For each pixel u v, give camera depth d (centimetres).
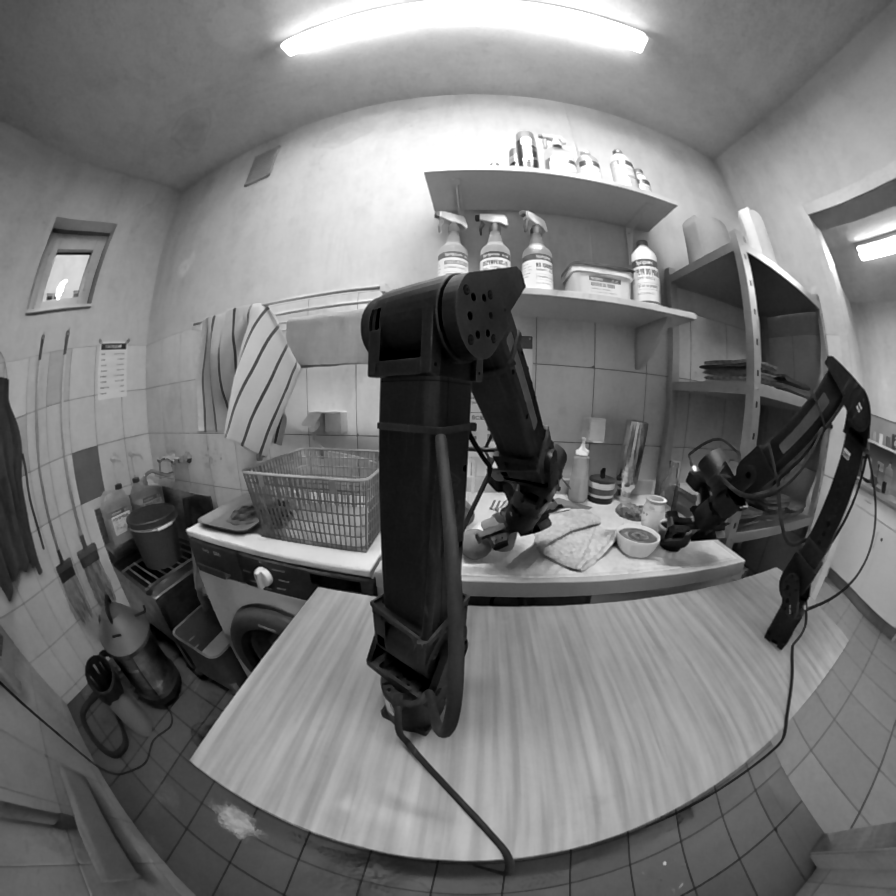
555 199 68.7
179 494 113.2
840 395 12.7
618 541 55.3
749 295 40.8
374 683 26.9
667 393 84.0
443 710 24.0
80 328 46.9
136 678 40.6
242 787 8.3
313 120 70.6
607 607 39.1
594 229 77.5
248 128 56.7
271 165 77.0
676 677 23.1
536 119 67.2
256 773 11.3
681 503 75.3
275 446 102.9
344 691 25.2
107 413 79.6
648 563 49.8
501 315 19.4
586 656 30.2
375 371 18.8
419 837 8.6
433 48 31.0
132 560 89.3
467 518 37.3
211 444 106.3
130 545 83.8
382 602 23.0
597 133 65.5
